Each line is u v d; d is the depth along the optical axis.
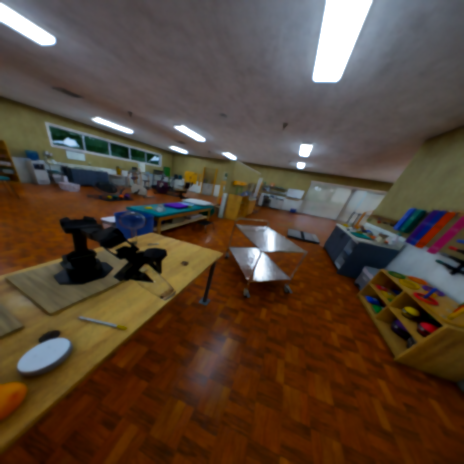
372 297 1.916
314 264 2.823
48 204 3.589
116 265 0.902
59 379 0.420
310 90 1.902
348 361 1.214
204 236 3.262
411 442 0.844
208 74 1.927
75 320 0.576
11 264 1.613
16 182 4.935
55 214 3.087
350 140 3.241
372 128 2.579
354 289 2.233
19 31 1.744
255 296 1.752
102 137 6.768
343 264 2.522
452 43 1.131
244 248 2.517
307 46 1.343
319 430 0.830
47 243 2.082
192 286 1.741
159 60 1.827
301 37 1.274
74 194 4.893
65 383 0.414
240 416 0.832
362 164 5.050
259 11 1.137
